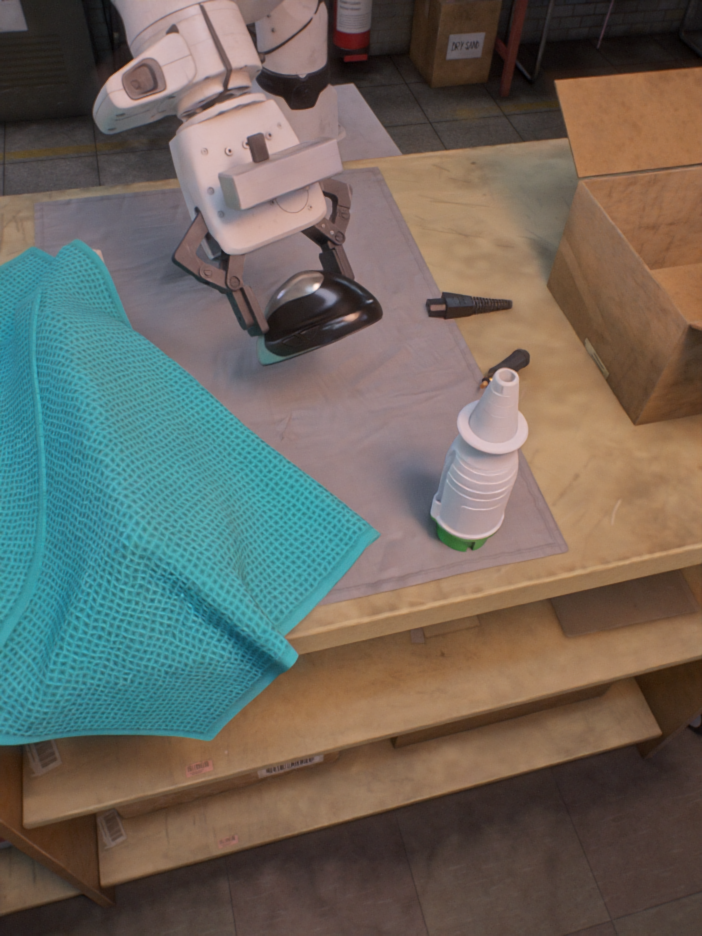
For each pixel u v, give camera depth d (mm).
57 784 885
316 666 985
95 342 637
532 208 936
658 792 1410
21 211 888
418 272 850
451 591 610
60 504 583
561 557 634
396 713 953
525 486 675
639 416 715
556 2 3159
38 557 592
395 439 702
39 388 628
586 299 769
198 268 593
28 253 837
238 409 716
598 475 688
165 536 523
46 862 958
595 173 748
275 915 1264
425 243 884
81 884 1091
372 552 628
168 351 758
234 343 769
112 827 1225
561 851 1342
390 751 1316
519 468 687
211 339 771
